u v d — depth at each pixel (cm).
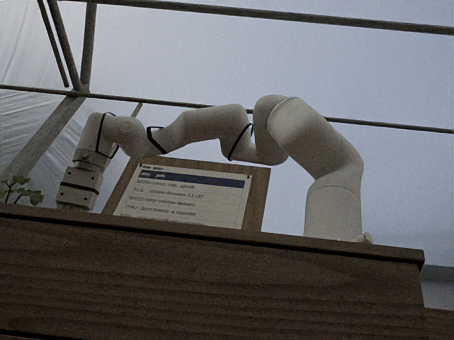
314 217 69.5
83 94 184.6
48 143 168.3
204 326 48.2
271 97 107.2
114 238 56.4
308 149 77.2
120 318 48.4
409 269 55.1
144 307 49.6
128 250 55.1
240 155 113.6
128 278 52.2
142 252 55.0
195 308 49.8
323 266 54.8
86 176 104.0
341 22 161.6
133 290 51.1
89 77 195.6
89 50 194.4
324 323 49.2
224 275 53.1
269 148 107.9
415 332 48.9
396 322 49.7
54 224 57.6
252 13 162.8
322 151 77.8
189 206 139.6
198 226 58.0
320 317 49.7
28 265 52.9
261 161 110.2
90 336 46.8
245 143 114.7
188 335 47.4
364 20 161.0
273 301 50.9
